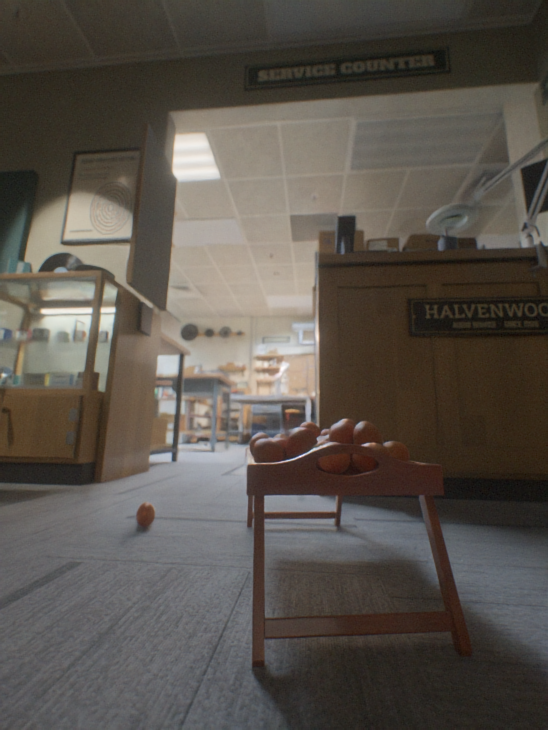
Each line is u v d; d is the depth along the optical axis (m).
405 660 0.355
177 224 4.251
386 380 1.299
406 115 2.748
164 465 2.251
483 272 1.333
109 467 1.539
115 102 2.329
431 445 1.237
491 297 1.301
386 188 3.579
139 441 1.808
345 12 2.079
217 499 1.168
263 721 0.278
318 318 1.374
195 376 3.825
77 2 2.055
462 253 1.326
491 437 1.223
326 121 2.819
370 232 4.370
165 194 2.072
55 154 2.291
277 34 2.200
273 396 5.273
